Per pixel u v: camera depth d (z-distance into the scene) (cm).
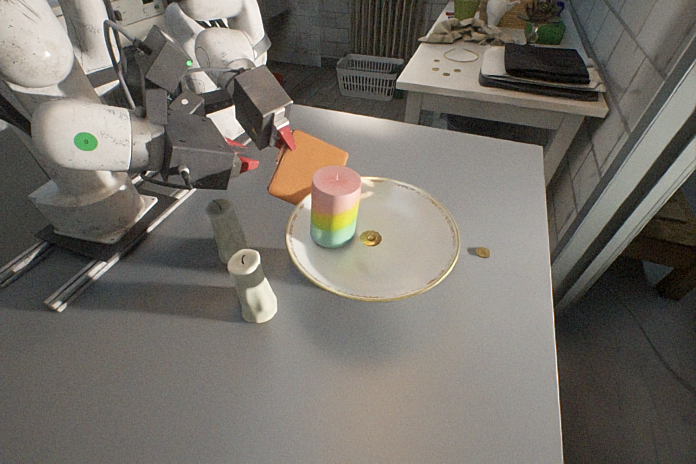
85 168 38.2
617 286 153.3
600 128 95.0
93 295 54.5
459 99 106.3
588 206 88.3
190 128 45.1
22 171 108.7
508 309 52.2
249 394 43.6
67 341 48.9
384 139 88.6
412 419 41.4
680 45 67.1
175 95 189.6
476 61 116.4
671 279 144.7
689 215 148.4
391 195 56.6
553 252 104.5
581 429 112.6
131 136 39.0
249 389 44.0
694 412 116.0
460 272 57.4
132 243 61.6
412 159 81.8
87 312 52.3
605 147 88.8
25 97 38.2
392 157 82.5
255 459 38.5
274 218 67.2
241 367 46.0
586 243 93.8
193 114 52.0
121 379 45.0
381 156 82.8
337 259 47.8
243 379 44.9
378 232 51.6
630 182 78.9
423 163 80.6
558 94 94.9
